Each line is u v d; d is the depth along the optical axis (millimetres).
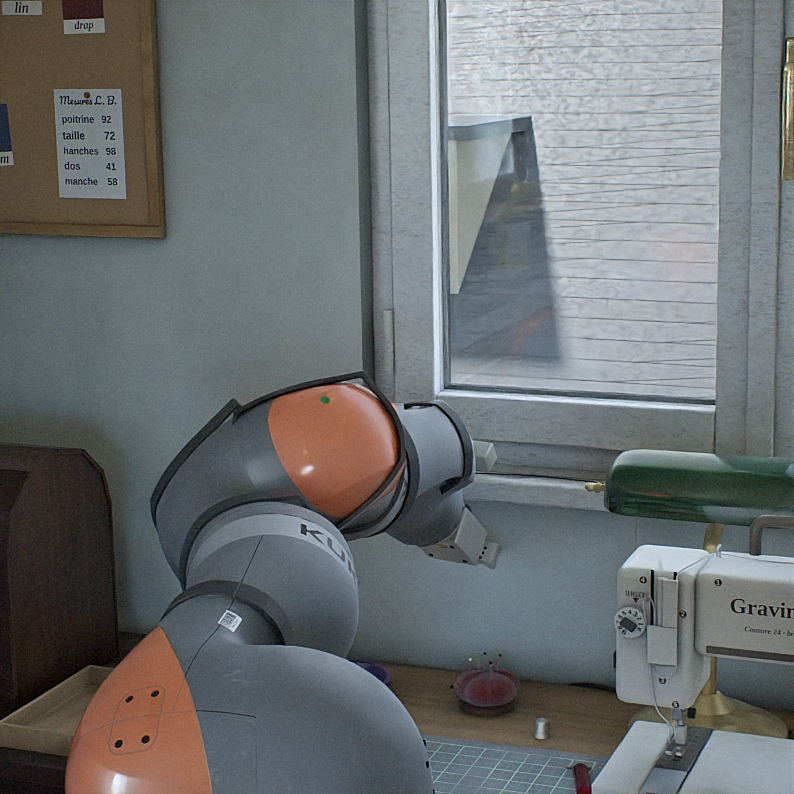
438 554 2140
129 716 1174
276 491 1471
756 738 1842
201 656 1207
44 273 2415
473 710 2145
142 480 2422
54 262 2406
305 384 1583
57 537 2155
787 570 1715
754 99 2026
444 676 2273
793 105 1970
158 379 2382
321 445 1531
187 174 2306
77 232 2364
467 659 2295
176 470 1595
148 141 2299
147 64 2278
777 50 2006
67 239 2391
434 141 2199
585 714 2140
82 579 2213
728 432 2123
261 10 2224
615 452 2205
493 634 2274
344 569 1393
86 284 2394
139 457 2417
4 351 2464
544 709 2158
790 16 2003
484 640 2281
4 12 2345
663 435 2153
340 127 2216
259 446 1540
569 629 2234
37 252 2413
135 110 2302
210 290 2327
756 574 1705
